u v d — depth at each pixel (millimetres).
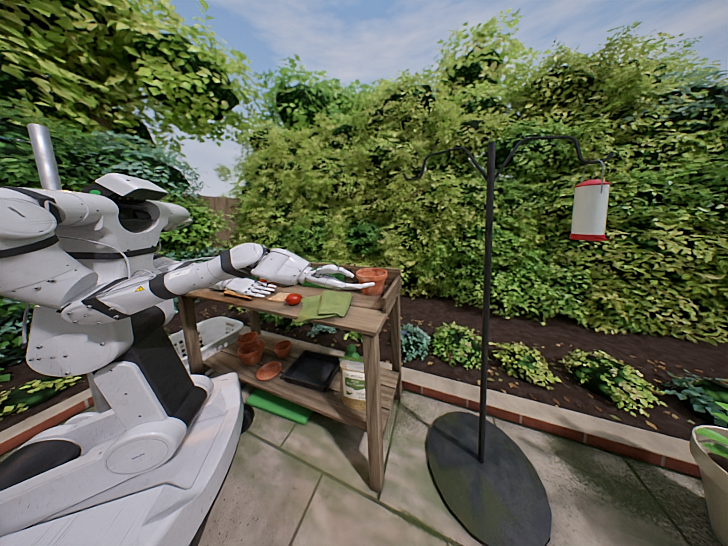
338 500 649
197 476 542
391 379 925
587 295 1523
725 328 1483
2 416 926
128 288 392
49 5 2660
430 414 924
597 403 922
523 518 589
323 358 1050
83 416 613
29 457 511
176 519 448
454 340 1262
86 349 437
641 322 1550
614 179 1574
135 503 465
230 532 587
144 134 4490
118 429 604
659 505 622
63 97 2936
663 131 1586
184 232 2123
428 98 2442
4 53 2375
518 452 755
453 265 1962
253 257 441
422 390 1022
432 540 565
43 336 414
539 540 551
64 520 440
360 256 2414
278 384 911
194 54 3770
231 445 640
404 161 2282
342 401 819
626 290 1425
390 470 723
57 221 351
